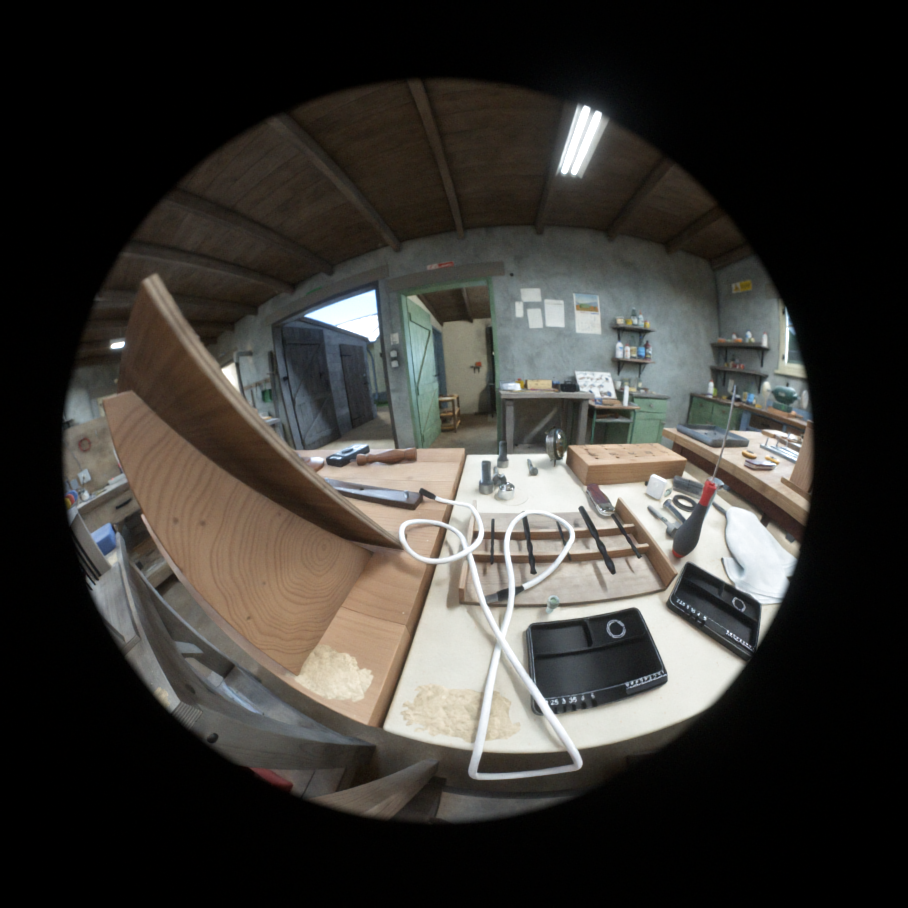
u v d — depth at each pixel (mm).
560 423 2178
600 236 1331
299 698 445
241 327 2662
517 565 242
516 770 218
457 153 700
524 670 121
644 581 167
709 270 941
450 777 224
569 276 1633
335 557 195
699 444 319
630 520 249
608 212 1006
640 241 1187
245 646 122
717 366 1281
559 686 105
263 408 3139
